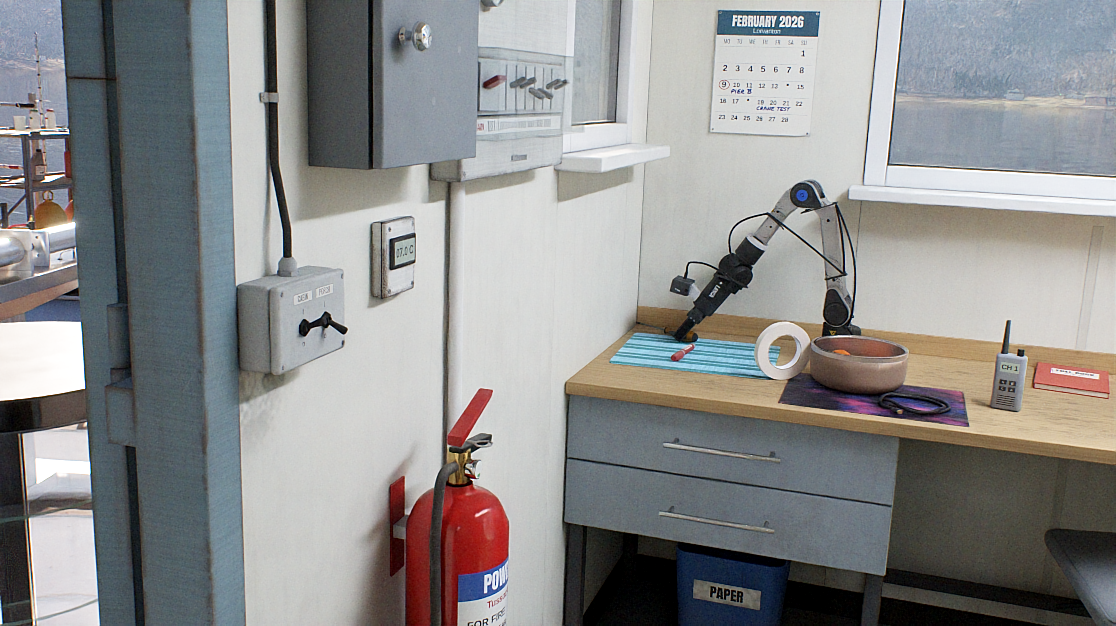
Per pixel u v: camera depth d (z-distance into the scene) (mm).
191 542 1082
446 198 1565
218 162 1027
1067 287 2454
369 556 1441
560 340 2177
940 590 2583
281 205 1123
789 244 2640
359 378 1363
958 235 2508
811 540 2147
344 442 1342
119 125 1013
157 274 1032
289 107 1148
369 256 1355
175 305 1032
